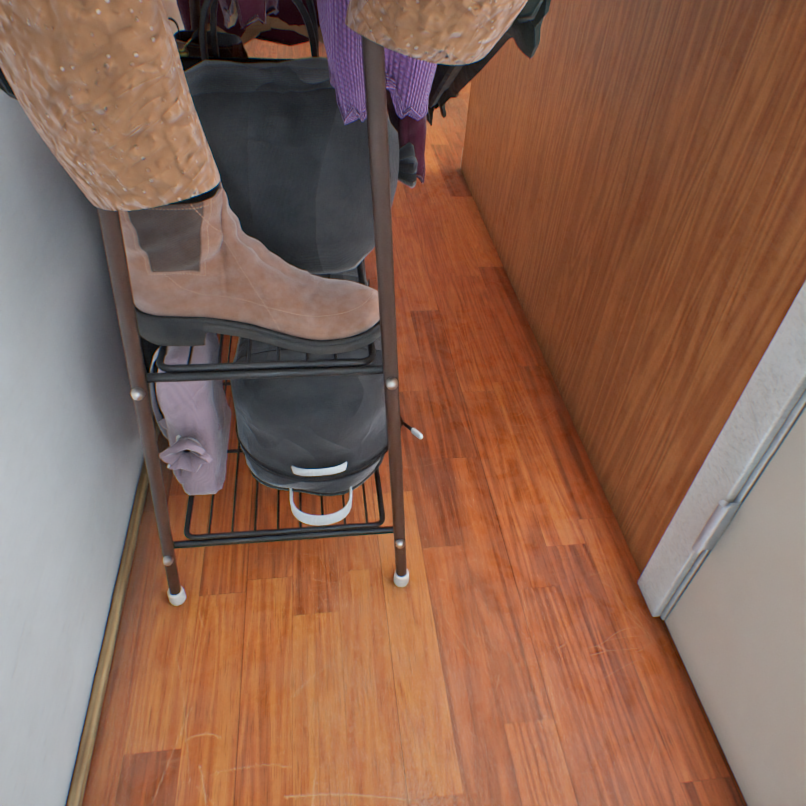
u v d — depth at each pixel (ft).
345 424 2.601
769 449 2.286
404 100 1.752
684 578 2.865
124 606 2.975
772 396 2.197
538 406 4.140
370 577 3.161
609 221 3.435
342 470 2.739
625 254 3.275
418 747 2.605
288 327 2.211
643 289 3.112
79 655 2.538
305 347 2.224
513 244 5.091
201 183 1.191
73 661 2.477
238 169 2.191
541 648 2.944
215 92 2.116
